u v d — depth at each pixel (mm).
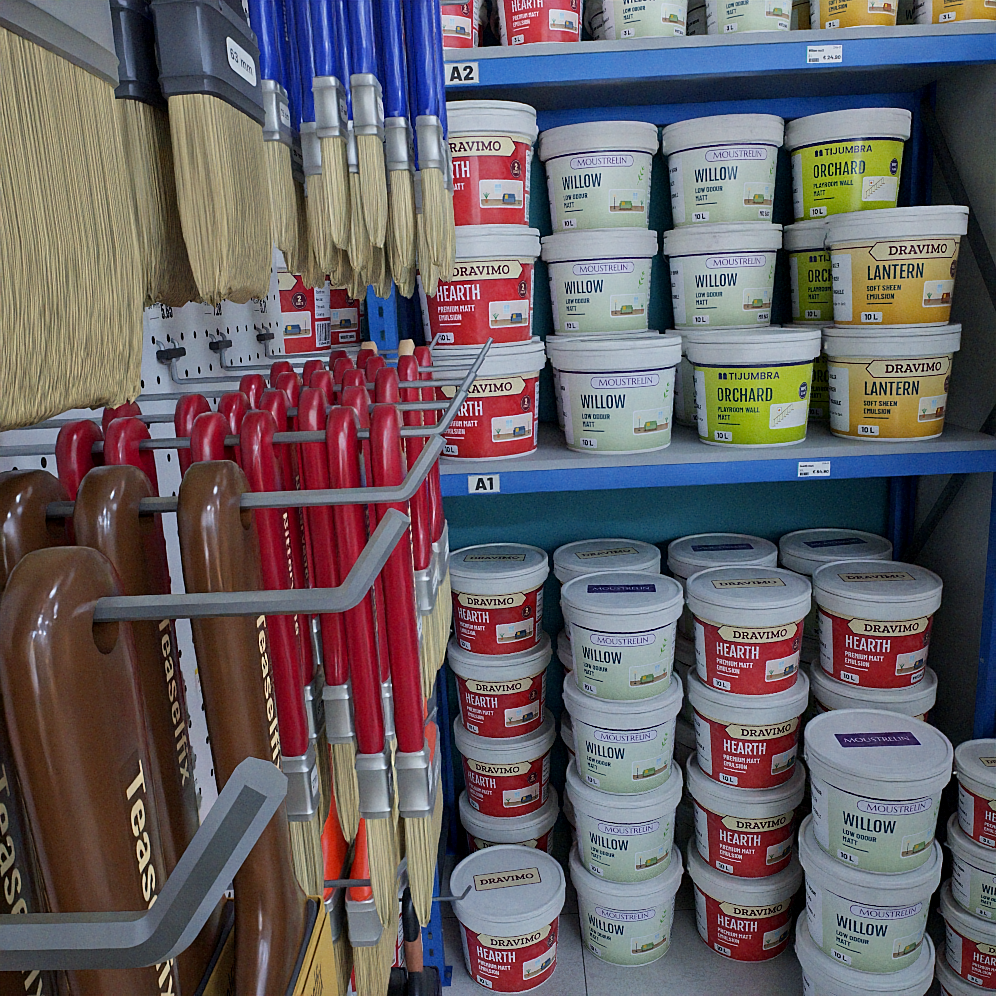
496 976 2224
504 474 1983
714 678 2163
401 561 308
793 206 2314
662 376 1979
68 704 130
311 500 210
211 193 285
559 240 2219
